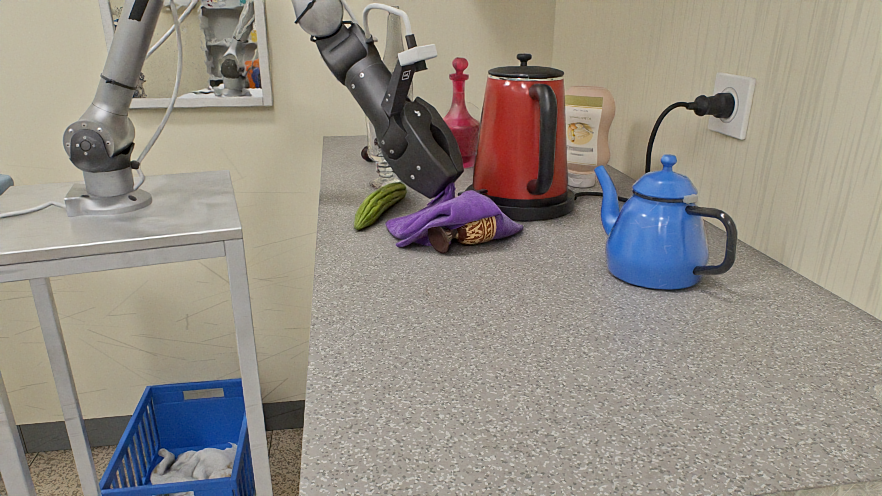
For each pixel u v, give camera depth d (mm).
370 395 530
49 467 1743
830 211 726
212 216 892
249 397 940
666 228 709
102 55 1460
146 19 844
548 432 485
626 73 1216
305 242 1702
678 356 592
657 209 715
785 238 802
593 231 922
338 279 755
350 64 895
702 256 723
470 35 1574
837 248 718
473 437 479
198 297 1710
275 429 1900
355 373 562
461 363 578
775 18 799
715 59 929
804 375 562
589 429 489
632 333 633
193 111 1536
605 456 459
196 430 1798
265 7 1478
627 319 662
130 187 927
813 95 742
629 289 732
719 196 937
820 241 743
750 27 848
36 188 1024
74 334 1692
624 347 607
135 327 1712
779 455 461
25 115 1480
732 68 891
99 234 820
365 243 871
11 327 1658
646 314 673
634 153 1201
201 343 1760
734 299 708
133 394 1783
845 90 695
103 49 1456
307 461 453
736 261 815
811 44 741
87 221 869
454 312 675
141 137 1538
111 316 1690
